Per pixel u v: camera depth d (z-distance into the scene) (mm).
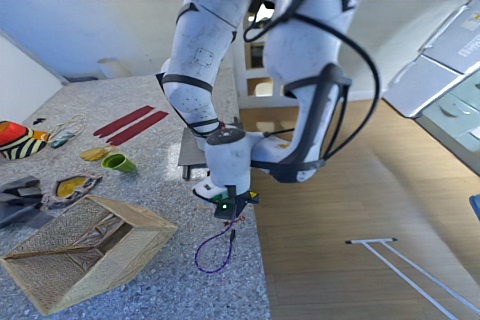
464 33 1303
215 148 265
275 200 1398
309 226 1251
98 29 1297
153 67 1613
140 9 1198
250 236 503
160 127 860
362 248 1138
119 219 538
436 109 1600
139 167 703
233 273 448
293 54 220
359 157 1610
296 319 946
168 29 1324
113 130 868
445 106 1526
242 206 438
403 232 1182
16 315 425
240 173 311
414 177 1439
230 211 343
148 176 670
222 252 481
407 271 1044
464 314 912
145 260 463
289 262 1118
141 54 1492
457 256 1074
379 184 1422
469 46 1284
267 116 2100
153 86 1145
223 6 282
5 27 1251
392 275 1037
